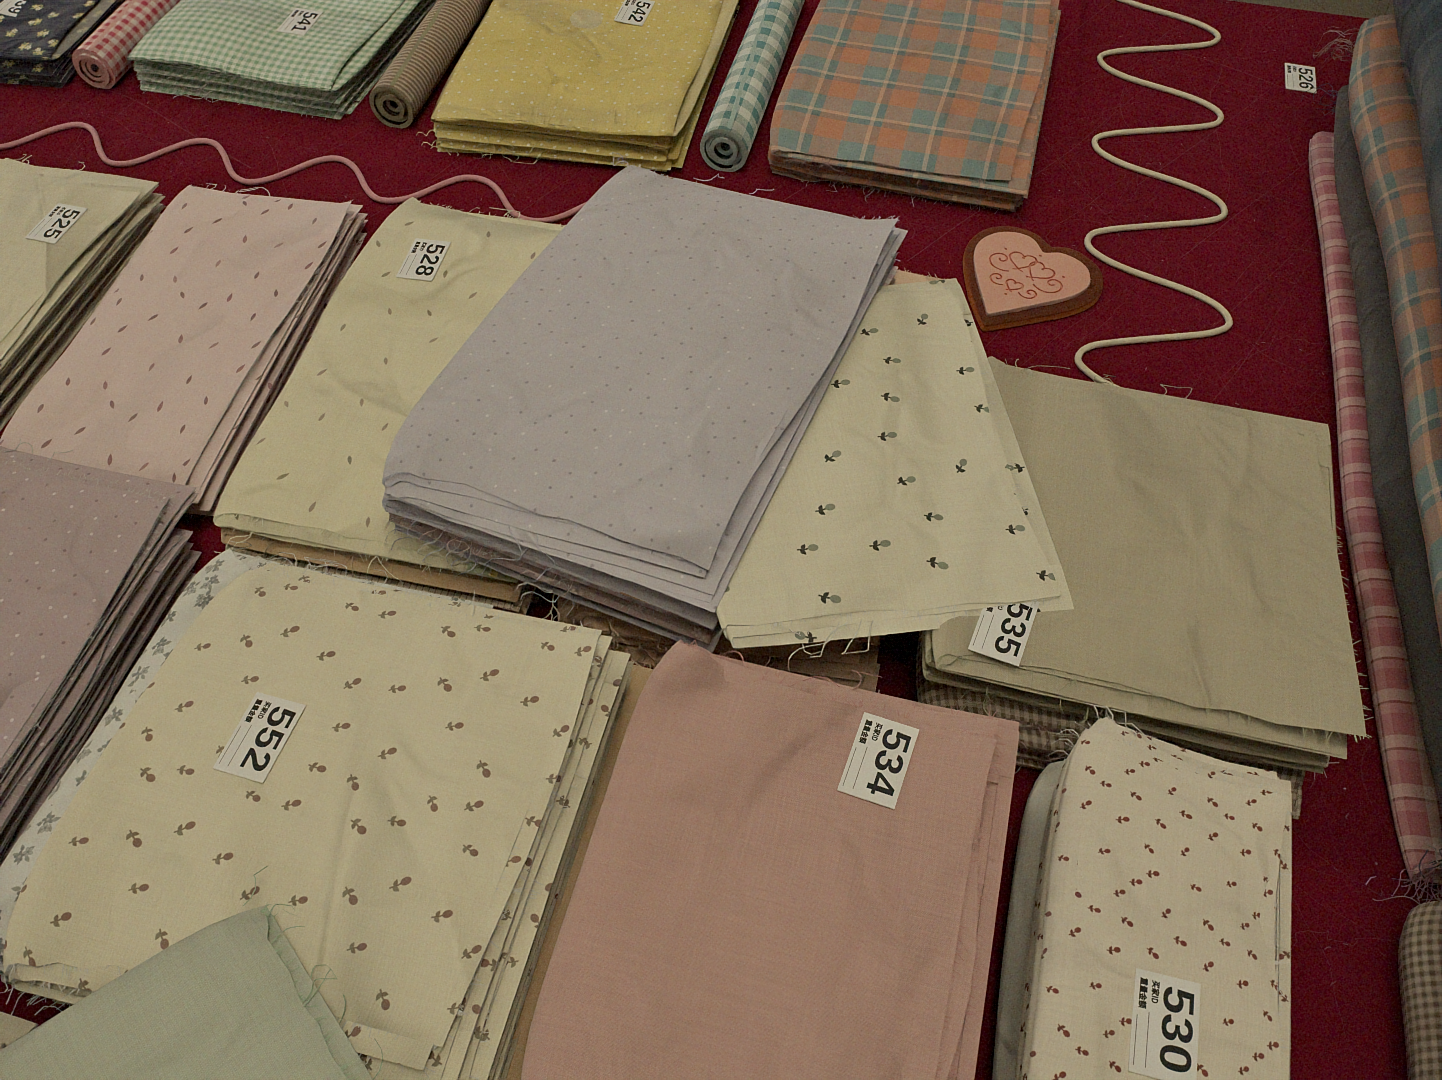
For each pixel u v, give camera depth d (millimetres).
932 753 459
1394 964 497
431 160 834
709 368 587
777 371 585
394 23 898
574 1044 396
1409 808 528
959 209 796
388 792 455
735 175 820
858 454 569
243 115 869
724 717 469
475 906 430
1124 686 502
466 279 697
